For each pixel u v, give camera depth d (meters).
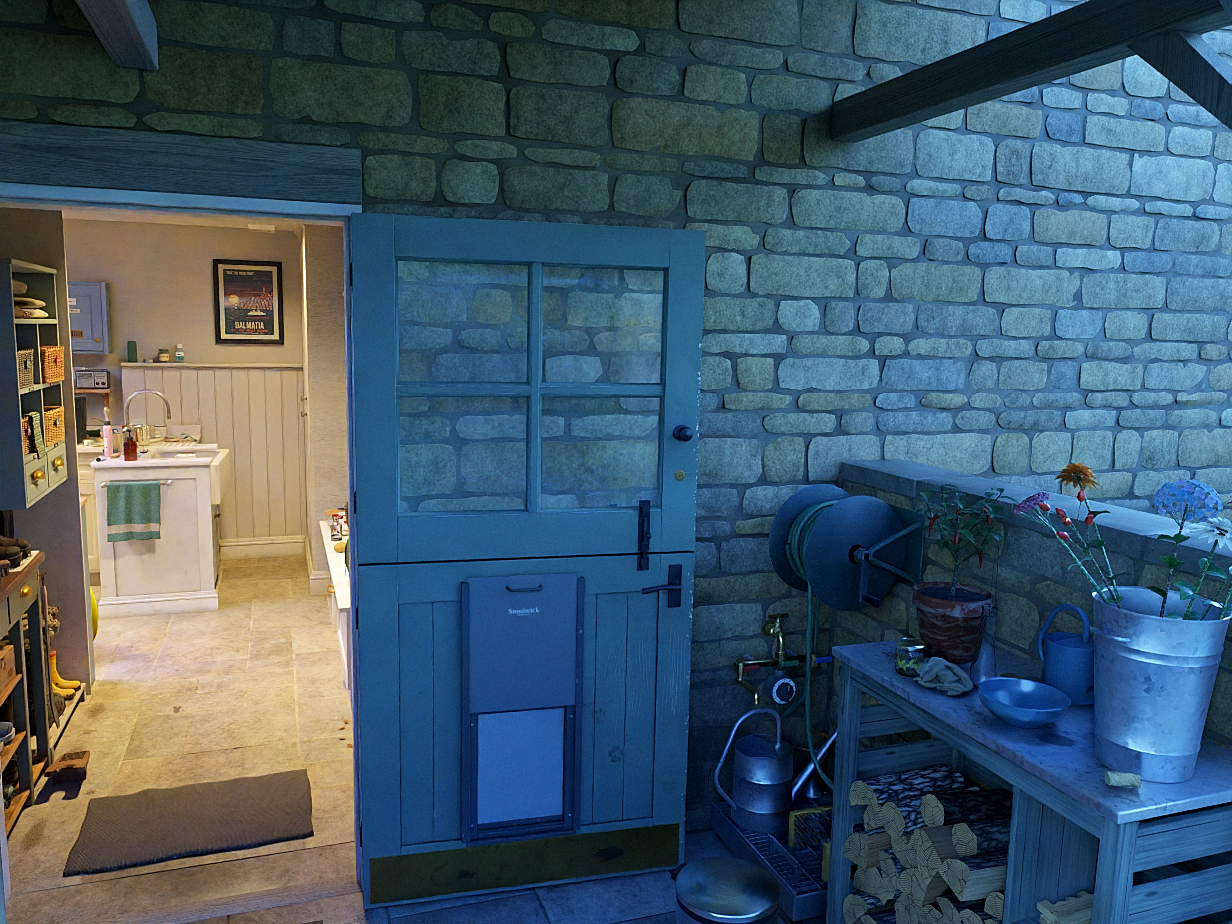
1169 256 3.645
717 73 2.919
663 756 2.955
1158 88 3.504
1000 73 2.349
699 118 2.921
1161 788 1.760
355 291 2.524
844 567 2.810
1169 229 3.621
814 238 3.116
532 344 2.670
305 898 2.844
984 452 3.472
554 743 2.876
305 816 3.304
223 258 6.693
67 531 4.235
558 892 2.911
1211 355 3.786
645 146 2.877
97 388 6.406
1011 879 1.983
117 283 6.492
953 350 3.367
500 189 2.755
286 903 2.821
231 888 2.894
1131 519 2.285
